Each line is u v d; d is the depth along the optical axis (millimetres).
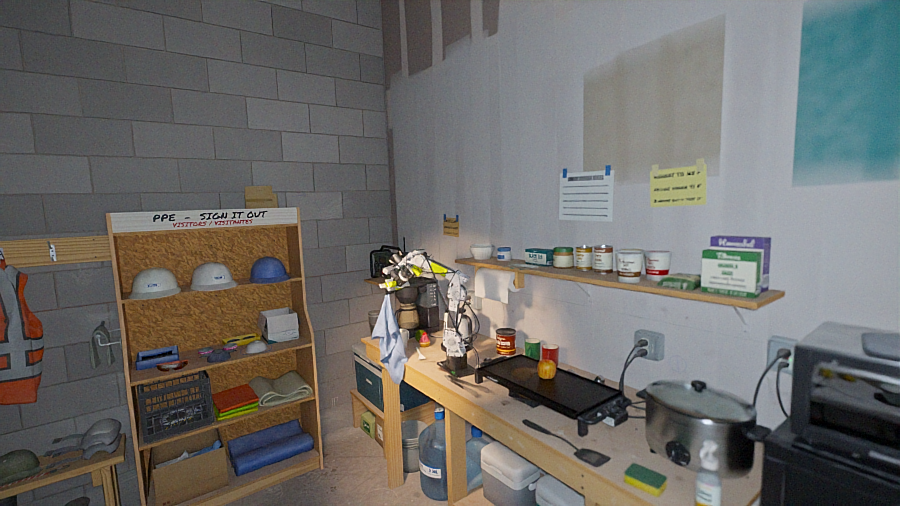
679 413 1205
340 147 3078
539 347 2097
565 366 2014
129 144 2361
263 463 2566
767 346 1329
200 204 2586
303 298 2710
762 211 1340
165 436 2249
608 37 1709
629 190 1699
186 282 2565
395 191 3270
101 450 2245
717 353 1488
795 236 1278
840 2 1149
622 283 1509
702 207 1483
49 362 2233
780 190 1297
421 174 2942
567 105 1901
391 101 3184
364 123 3173
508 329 2217
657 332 1660
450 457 1952
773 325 1345
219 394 2648
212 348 2396
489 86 2302
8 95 2071
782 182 1291
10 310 2037
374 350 2438
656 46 1558
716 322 1481
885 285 1131
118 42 2301
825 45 1182
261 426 2888
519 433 1476
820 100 1202
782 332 1327
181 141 2504
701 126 1460
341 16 3010
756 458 1263
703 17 1423
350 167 3134
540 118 2035
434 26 2658
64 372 2271
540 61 2002
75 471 2085
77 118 2226
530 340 2156
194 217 2323
